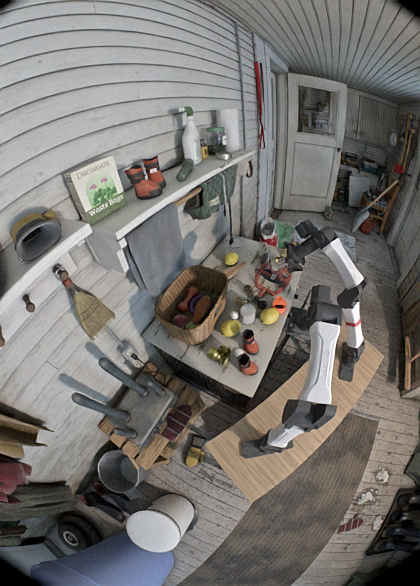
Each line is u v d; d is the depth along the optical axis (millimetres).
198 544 531
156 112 573
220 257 1295
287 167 2443
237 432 652
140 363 1029
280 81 1602
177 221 738
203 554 466
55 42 156
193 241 1117
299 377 770
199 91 688
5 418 313
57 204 440
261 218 2130
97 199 446
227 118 781
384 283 1739
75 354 636
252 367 748
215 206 926
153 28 325
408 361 957
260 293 1053
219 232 1375
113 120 459
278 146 2295
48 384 541
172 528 442
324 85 1445
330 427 590
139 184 501
